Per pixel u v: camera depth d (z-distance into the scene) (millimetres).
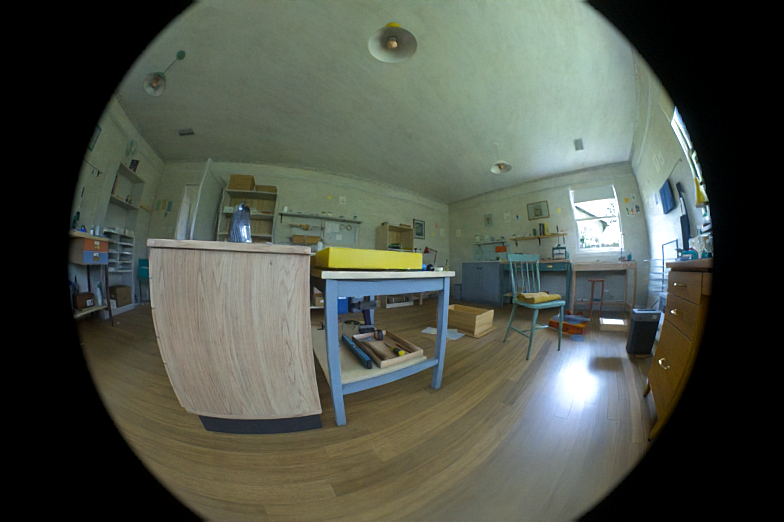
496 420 552
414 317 2607
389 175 3368
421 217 4306
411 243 3602
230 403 358
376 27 627
